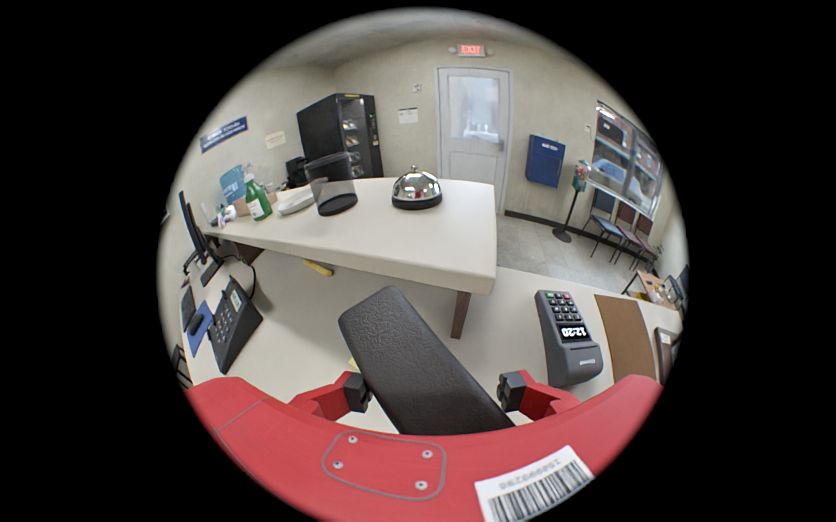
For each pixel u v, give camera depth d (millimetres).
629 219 1387
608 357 202
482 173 2136
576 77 565
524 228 2192
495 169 2040
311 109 1203
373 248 207
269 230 287
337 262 228
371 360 84
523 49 607
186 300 319
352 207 299
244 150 881
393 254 197
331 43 536
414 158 2241
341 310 334
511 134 1609
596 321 264
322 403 61
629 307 259
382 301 106
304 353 267
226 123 475
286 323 310
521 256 1797
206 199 669
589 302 300
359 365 84
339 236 232
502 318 305
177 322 420
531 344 262
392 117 1848
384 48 985
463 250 196
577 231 2088
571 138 1277
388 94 1588
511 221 2318
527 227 2211
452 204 279
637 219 1338
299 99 1143
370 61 1170
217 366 200
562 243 1954
